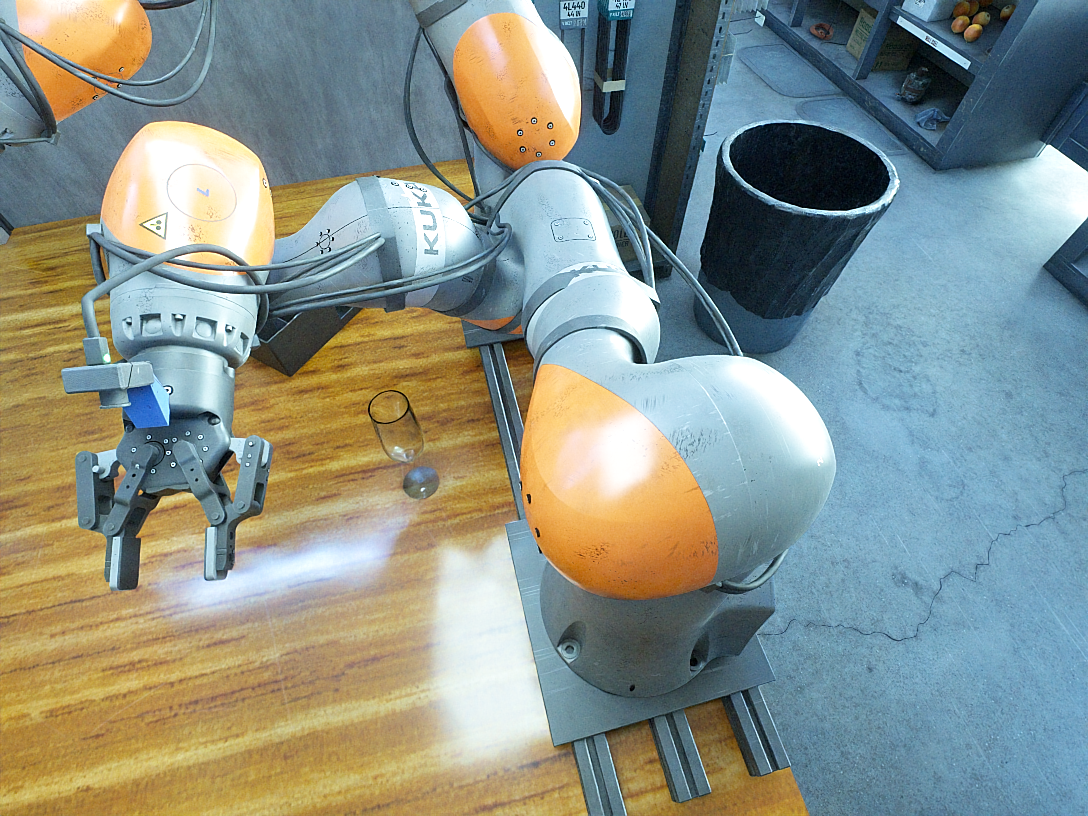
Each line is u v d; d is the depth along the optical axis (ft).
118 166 1.365
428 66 3.940
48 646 2.364
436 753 2.152
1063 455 6.245
